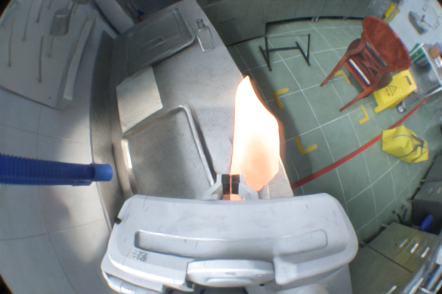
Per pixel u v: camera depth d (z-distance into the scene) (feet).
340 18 4.479
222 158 1.366
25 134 0.483
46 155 0.685
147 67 1.630
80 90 1.223
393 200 3.143
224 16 3.388
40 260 0.273
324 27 4.513
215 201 0.402
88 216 0.936
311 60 4.384
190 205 0.386
